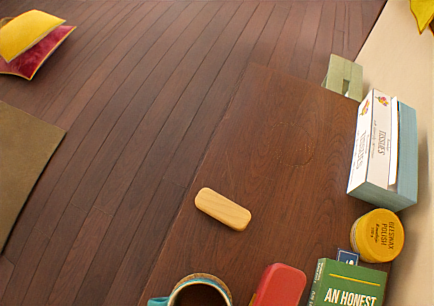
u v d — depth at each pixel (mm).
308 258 396
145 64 1471
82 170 1159
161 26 1645
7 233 979
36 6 1907
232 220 390
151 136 1249
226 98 1360
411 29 598
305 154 482
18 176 1112
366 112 477
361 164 423
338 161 477
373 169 391
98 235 1027
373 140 417
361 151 443
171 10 1740
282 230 418
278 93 546
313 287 366
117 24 1670
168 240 407
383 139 419
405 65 613
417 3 439
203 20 1679
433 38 465
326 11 1822
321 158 479
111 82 1407
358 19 1814
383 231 371
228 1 1808
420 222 382
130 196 1112
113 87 1390
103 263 975
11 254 951
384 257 352
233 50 1535
